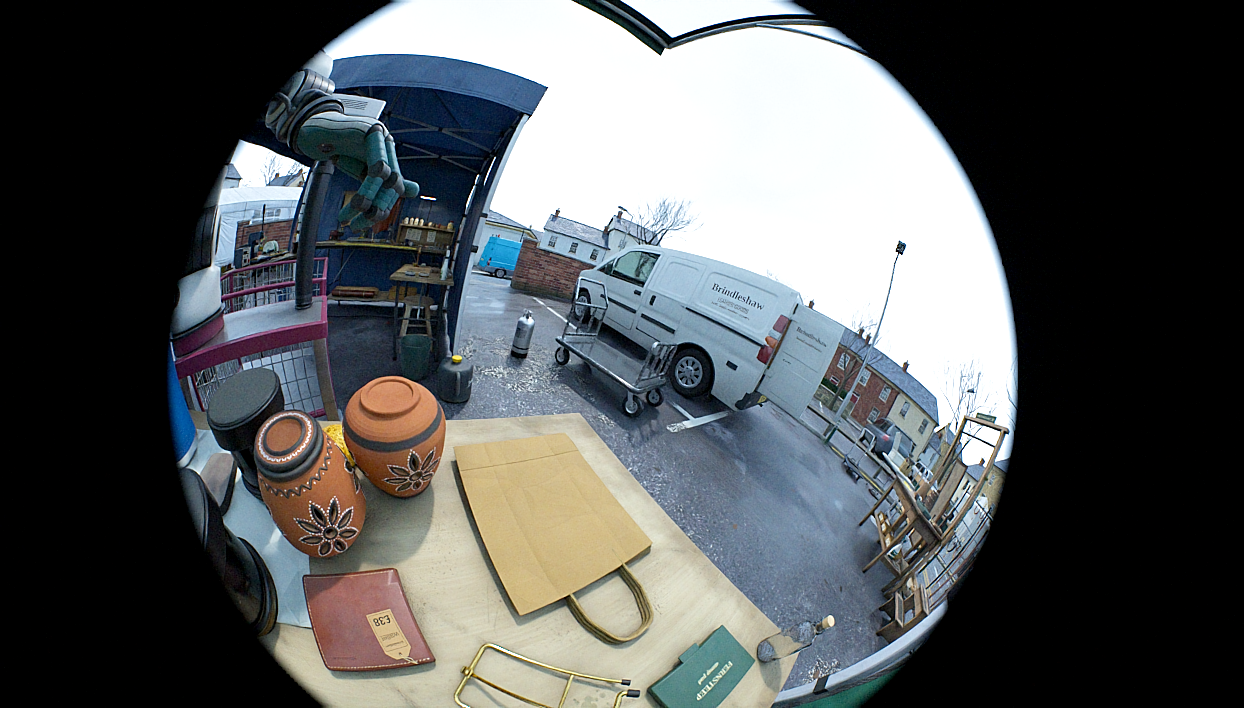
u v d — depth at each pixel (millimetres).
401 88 574
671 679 93
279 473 58
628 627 157
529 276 6333
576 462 344
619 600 186
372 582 98
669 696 75
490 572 176
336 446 127
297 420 92
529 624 140
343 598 65
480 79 568
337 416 383
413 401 180
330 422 214
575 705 70
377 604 84
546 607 161
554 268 6595
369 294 1889
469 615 127
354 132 52
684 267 3046
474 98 934
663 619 169
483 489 246
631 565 231
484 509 225
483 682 66
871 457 2815
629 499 330
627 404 2133
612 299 4063
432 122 1267
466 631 112
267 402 80
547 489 283
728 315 2531
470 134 1615
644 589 203
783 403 2214
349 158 79
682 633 152
